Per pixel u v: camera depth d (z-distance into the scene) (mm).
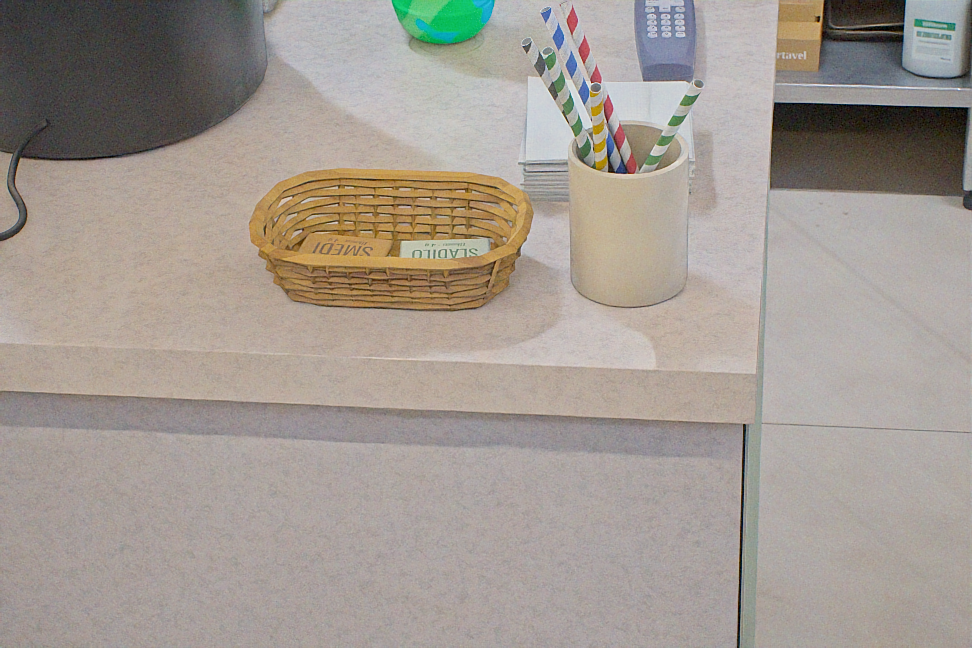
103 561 1746
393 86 1882
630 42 1932
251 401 1587
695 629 1708
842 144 3645
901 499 2889
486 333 1575
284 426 1658
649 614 1706
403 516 1687
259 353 1566
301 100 1867
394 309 1604
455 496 1671
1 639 1801
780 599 2738
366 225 1672
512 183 1744
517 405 1561
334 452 1664
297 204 1663
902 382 3100
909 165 3582
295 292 1604
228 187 1754
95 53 1739
